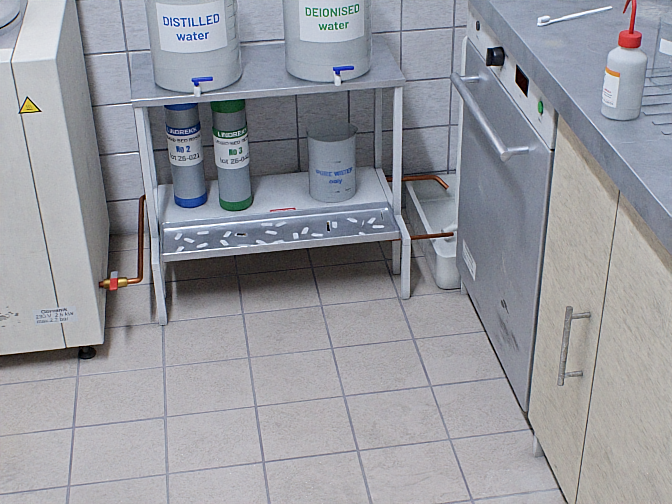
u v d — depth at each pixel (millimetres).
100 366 2594
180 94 2549
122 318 2763
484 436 2357
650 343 1577
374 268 2945
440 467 2277
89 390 2517
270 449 2333
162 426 2404
